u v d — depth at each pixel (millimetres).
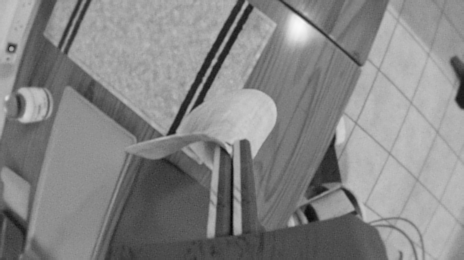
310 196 936
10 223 504
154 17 469
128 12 469
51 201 521
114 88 486
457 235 1324
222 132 160
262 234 76
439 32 1180
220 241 78
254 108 251
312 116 488
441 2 1157
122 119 497
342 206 621
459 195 1290
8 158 515
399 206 1304
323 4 463
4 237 541
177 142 152
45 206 523
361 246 65
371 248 67
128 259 79
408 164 1274
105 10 469
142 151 169
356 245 65
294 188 505
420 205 1302
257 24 467
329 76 479
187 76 481
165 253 78
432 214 1307
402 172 1280
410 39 1194
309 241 70
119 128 485
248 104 251
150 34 473
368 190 1296
